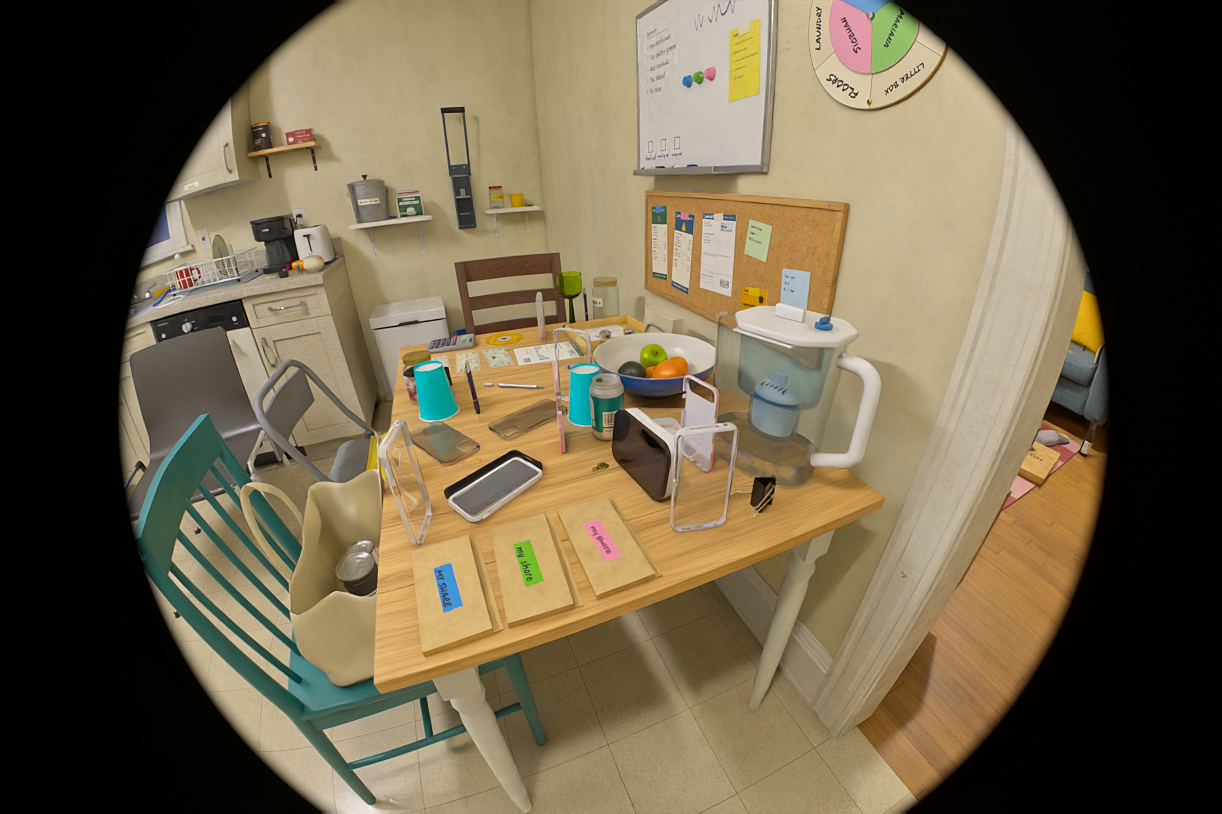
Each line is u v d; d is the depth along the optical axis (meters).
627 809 0.861
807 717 1.020
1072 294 0.449
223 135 1.532
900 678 1.082
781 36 0.719
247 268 2.061
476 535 0.621
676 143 1.116
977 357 0.545
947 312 0.584
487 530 0.630
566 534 0.619
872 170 0.640
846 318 0.762
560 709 1.072
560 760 0.959
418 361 0.942
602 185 1.665
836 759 0.919
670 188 1.216
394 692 0.692
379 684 0.426
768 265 0.904
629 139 1.375
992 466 0.557
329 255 1.997
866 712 0.952
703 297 1.161
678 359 1.004
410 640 0.471
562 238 2.322
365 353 2.430
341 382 1.984
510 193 2.447
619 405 0.800
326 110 1.909
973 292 0.542
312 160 1.988
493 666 0.794
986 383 0.537
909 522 0.700
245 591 1.373
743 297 1.003
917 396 0.660
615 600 0.520
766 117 0.800
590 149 1.699
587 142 1.712
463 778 0.915
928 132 0.537
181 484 0.591
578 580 0.548
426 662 0.448
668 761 0.952
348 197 2.136
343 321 2.034
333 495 0.879
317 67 1.793
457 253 2.485
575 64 1.646
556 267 1.684
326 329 1.857
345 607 0.641
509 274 1.658
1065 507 1.592
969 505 0.590
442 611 0.495
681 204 1.161
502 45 2.076
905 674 1.090
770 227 0.871
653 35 1.081
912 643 0.801
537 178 2.465
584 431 0.869
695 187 1.103
